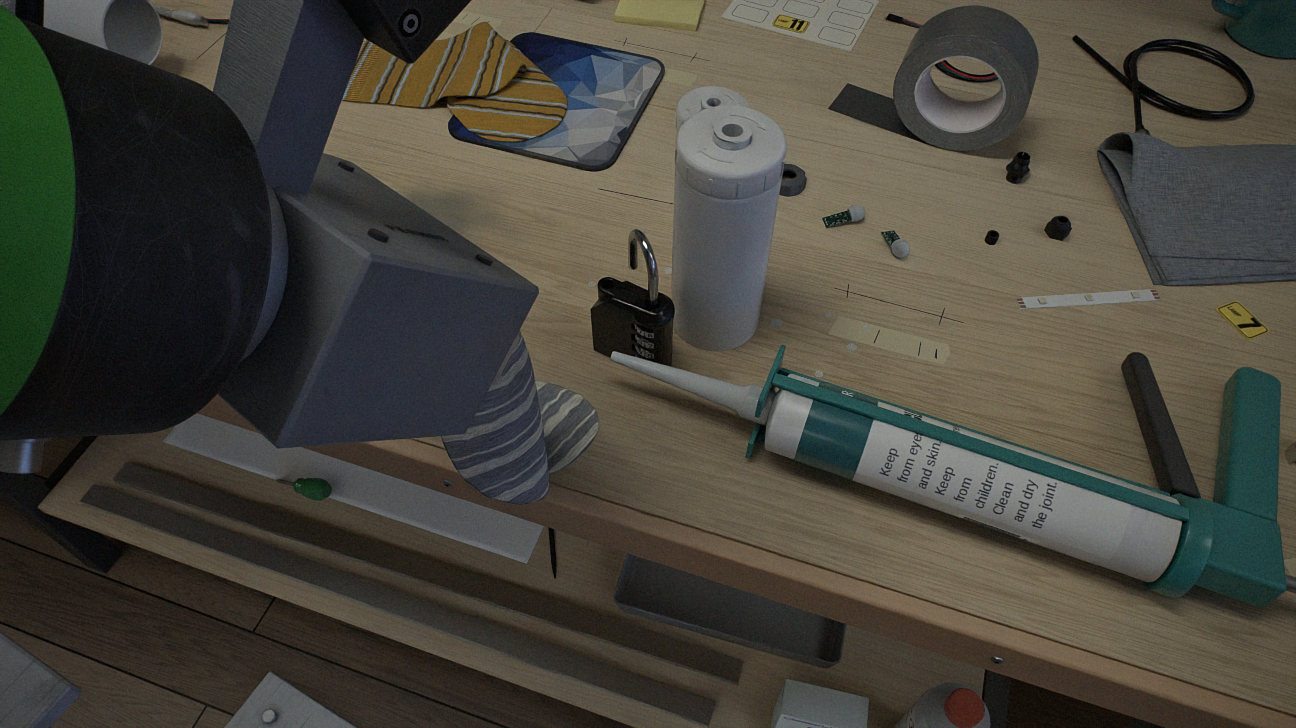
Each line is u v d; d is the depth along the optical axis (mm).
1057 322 589
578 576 1194
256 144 240
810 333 581
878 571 480
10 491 1201
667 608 1165
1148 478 517
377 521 1241
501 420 438
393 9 226
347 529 1233
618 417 540
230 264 211
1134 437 534
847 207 655
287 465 1294
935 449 468
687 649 1125
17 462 218
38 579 1411
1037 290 606
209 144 211
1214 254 620
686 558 503
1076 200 662
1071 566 483
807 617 1160
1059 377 561
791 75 754
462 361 300
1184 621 465
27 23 193
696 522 497
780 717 983
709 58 768
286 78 235
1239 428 508
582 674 1105
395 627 1149
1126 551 448
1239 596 450
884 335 581
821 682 1111
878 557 485
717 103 701
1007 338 580
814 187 668
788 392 488
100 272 183
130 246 188
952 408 546
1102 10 820
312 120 249
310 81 241
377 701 1302
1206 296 604
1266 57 777
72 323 182
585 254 623
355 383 260
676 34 789
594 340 561
